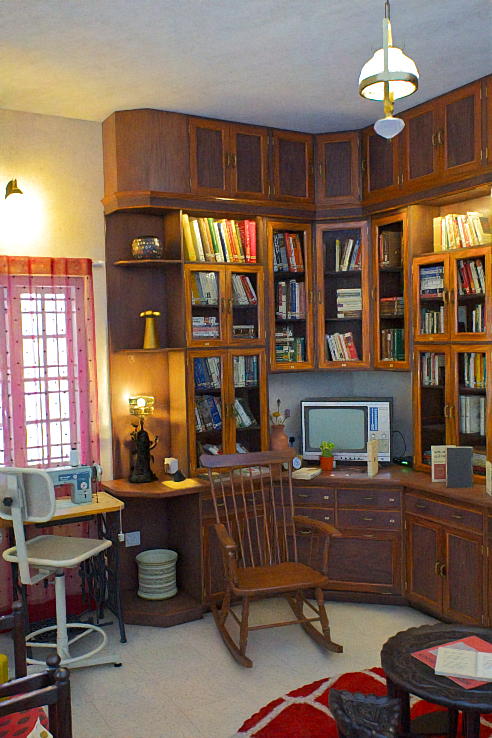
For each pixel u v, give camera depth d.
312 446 4.796
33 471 3.231
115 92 3.843
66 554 3.475
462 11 2.976
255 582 3.712
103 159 4.363
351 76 3.696
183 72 3.579
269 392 5.061
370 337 4.824
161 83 3.726
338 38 3.216
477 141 3.796
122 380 4.478
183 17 2.964
